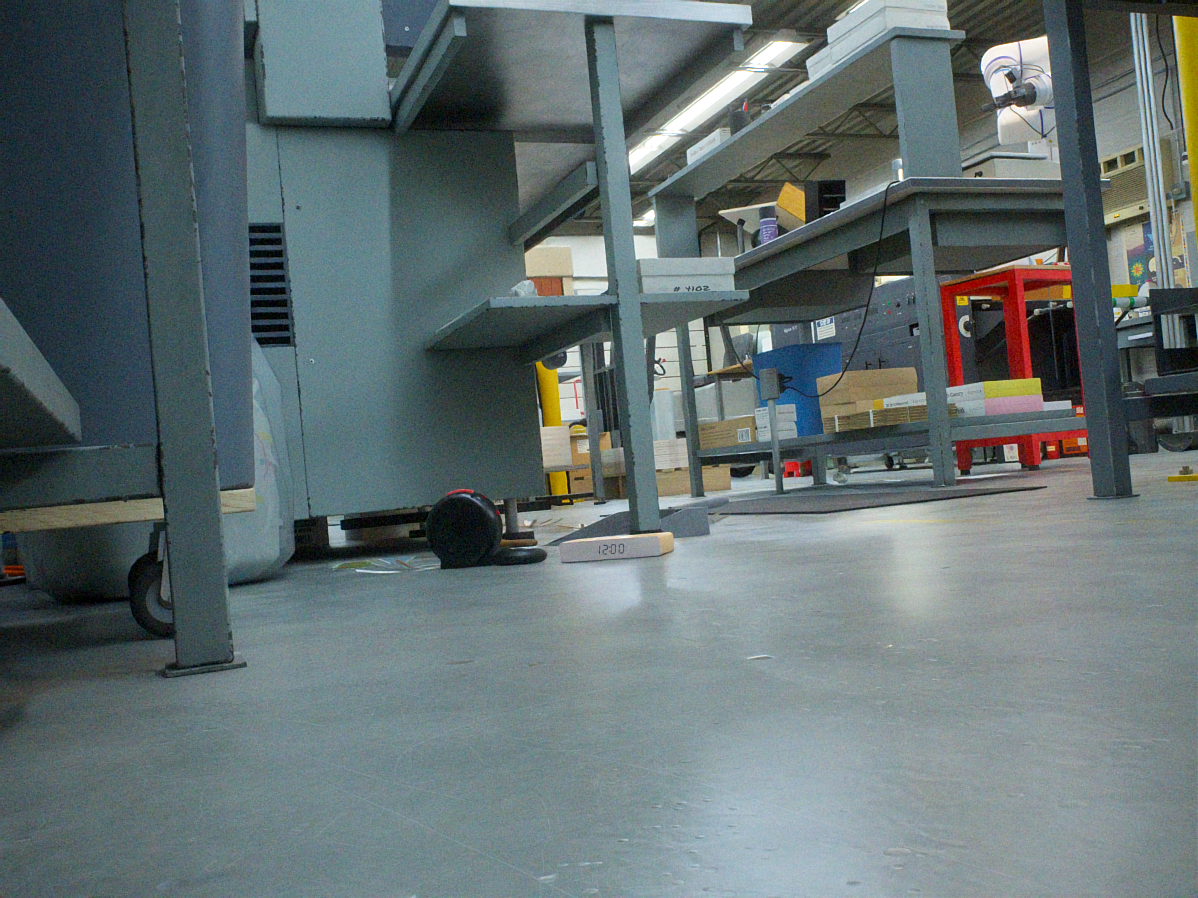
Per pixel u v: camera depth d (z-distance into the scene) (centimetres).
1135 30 699.1
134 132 83.6
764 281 422.8
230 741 56.9
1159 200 693.2
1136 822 33.0
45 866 38.6
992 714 47.8
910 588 94.3
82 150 102.6
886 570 110.6
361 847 37.5
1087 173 196.2
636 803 39.6
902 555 125.1
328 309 221.5
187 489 83.5
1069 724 45.0
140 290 104.5
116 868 37.6
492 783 44.1
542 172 271.0
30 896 35.6
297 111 217.5
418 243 228.6
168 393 83.4
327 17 220.5
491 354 232.7
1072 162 197.6
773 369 409.8
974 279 438.1
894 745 44.2
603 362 1123.9
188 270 84.3
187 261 84.3
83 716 68.5
